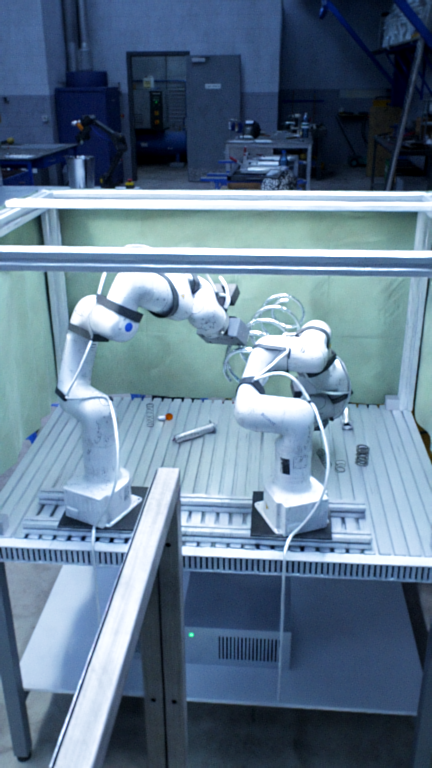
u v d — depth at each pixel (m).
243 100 11.810
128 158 12.384
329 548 1.549
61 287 2.114
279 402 1.494
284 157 7.318
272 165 6.573
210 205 1.719
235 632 1.864
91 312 1.514
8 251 1.328
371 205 1.687
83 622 2.070
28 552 1.575
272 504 1.539
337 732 1.990
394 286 2.082
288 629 1.859
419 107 11.198
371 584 2.217
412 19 6.844
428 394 2.032
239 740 1.968
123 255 1.313
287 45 14.014
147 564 1.022
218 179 6.225
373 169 10.261
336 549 1.545
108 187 5.589
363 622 2.064
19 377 1.961
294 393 1.927
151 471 1.856
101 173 11.407
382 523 1.634
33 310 2.041
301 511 1.517
